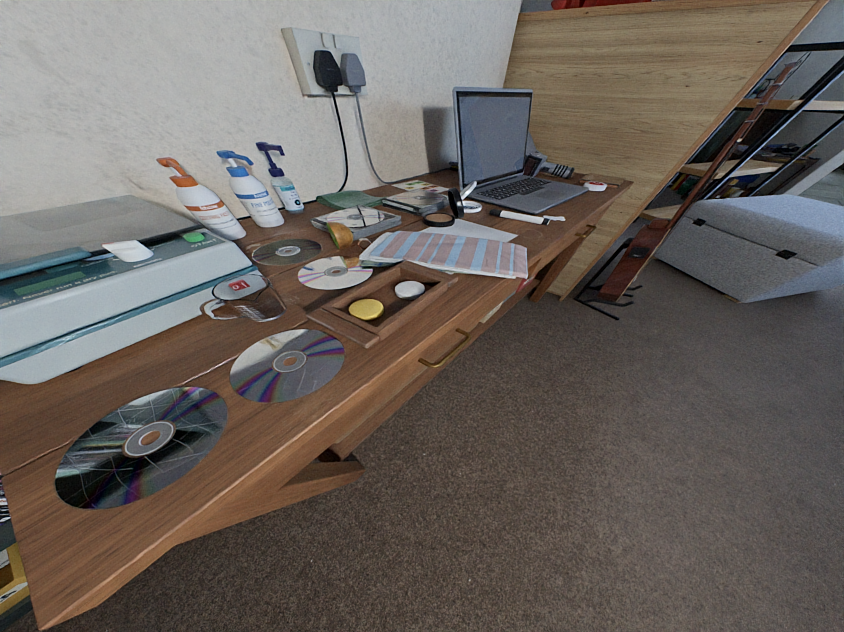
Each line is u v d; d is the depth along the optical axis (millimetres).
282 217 503
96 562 148
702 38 580
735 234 1341
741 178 2323
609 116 758
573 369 1070
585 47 685
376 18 471
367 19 463
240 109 420
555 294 1457
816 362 1132
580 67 717
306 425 210
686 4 562
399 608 570
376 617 560
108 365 249
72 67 296
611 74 695
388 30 497
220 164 446
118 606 562
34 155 315
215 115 404
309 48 411
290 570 610
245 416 215
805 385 1040
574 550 649
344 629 546
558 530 678
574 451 827
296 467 278
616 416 920
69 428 204
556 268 1154
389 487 741
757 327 1293
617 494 742
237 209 509
